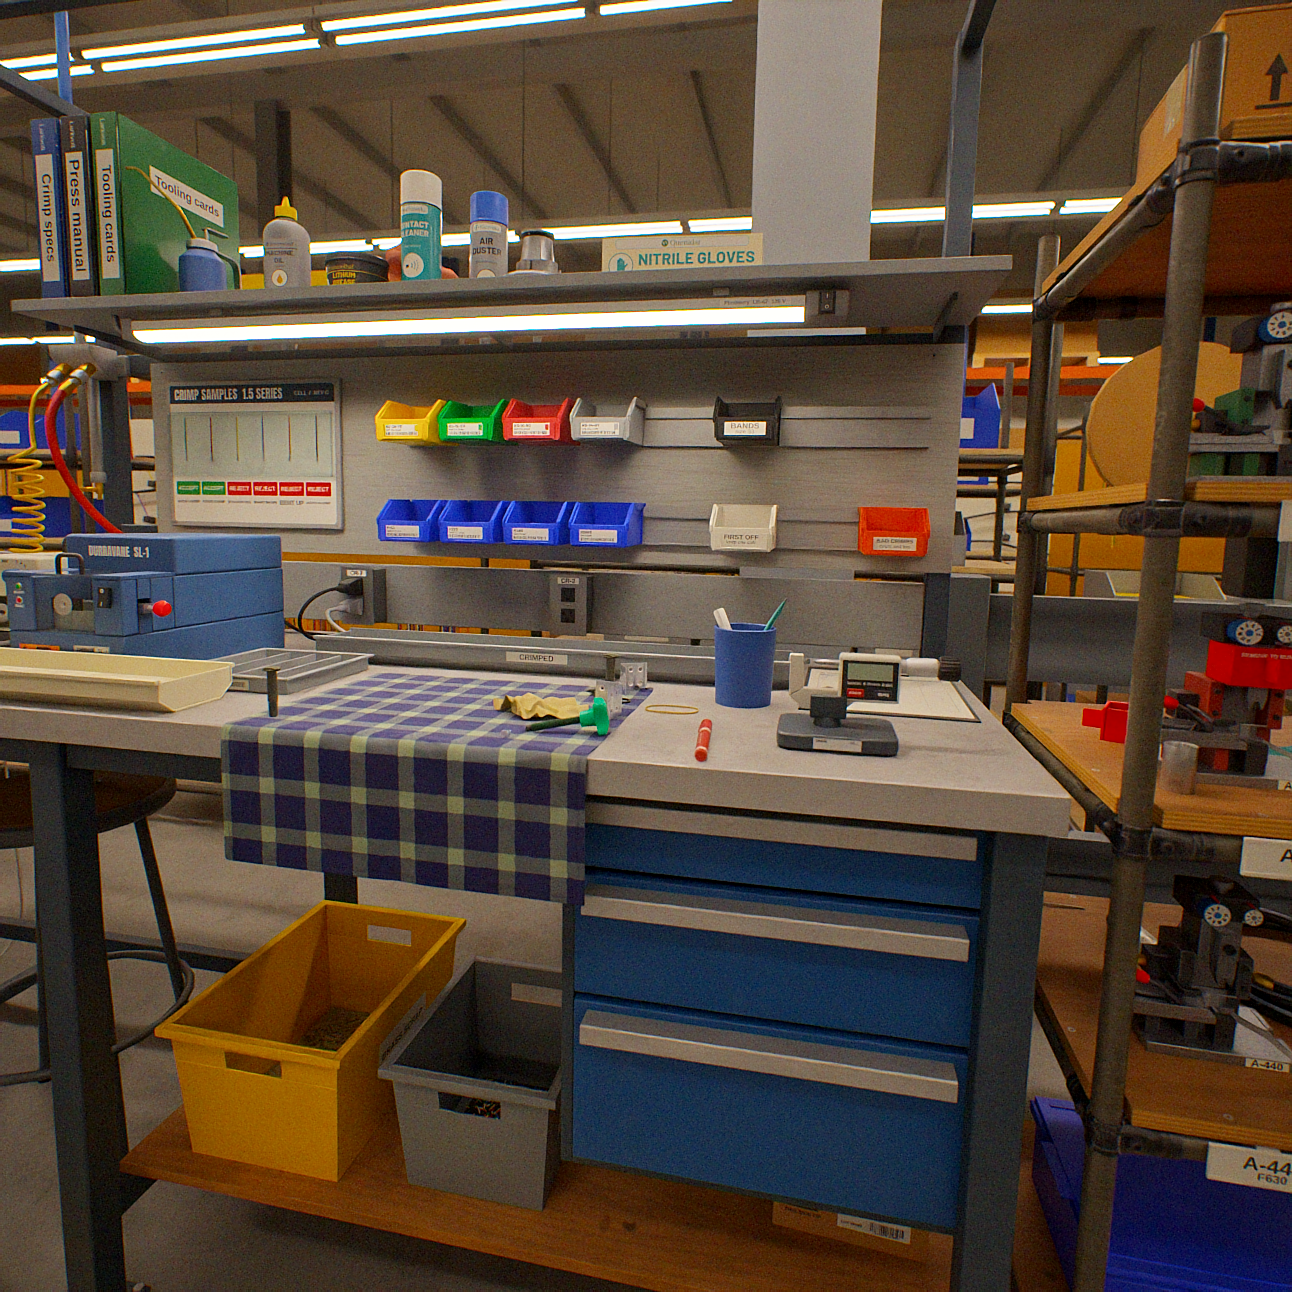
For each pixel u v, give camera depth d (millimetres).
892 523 1322
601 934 895
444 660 1248
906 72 8096
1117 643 1593
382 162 10196
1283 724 1064
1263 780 786
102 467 1620
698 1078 890
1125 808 729
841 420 1332
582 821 799
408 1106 1088
